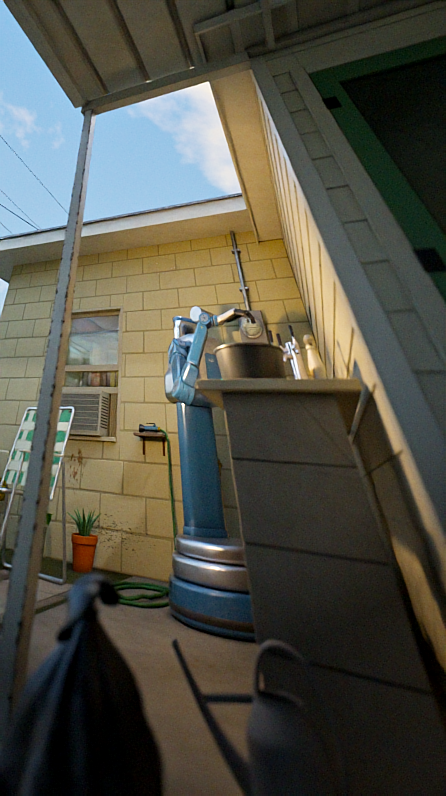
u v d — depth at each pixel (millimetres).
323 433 1158
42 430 1152
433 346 947
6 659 850
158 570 2462
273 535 1059
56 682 587
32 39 2125
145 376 3305
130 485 2827
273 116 1699
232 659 1415
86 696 569
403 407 892
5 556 2673
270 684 900
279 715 766
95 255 4454
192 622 1680
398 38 1702
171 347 2511
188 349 2514
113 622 1660
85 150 2043
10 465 2631
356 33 1845
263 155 2741
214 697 826
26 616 898
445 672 1215
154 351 3416
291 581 991
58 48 2159
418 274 1037
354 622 908
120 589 2144
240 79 2247
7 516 2003
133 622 1682
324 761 725
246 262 3612
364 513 1016
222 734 790
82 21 2017
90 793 498
